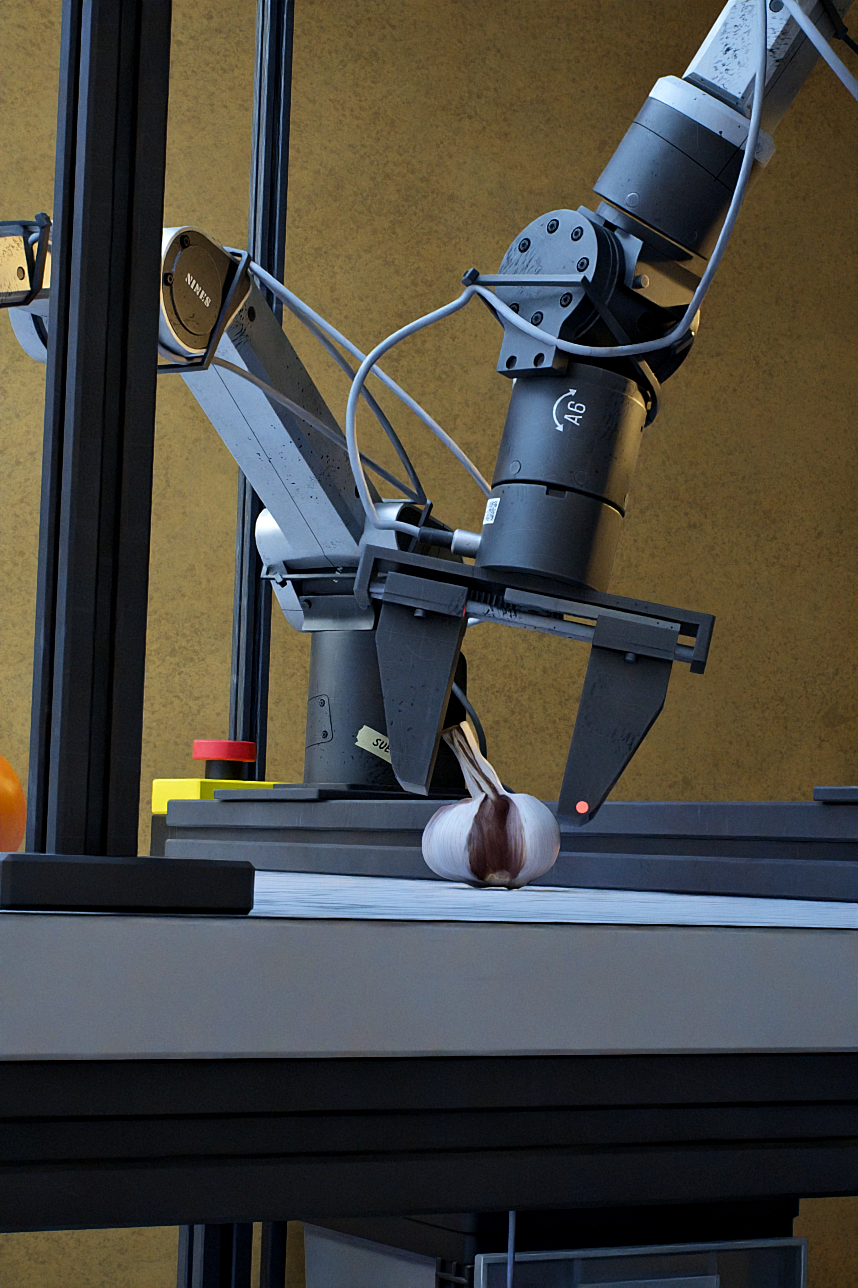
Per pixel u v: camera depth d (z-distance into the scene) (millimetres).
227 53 2432
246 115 2440
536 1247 2101
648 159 1146
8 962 572
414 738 1132
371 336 2497
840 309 2787
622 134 2654
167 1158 605
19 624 2306
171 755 2374
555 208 2609
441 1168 633
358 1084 623
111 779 619
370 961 615
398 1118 638
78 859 593
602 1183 655
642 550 2645
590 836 1270
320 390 2467
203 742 1720
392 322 2509
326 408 1483
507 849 1133
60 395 629
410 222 2524
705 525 2686
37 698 627
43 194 2334
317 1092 618
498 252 2573
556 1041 639
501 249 2575
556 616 1159
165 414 2385
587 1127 664
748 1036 666
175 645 2380
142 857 610
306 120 2471
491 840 1130
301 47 2472
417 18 2538
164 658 2374
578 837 1278
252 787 1706
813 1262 2715
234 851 1574
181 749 2379
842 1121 703
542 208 2601
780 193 2753
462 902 839
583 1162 653
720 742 2683
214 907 607
